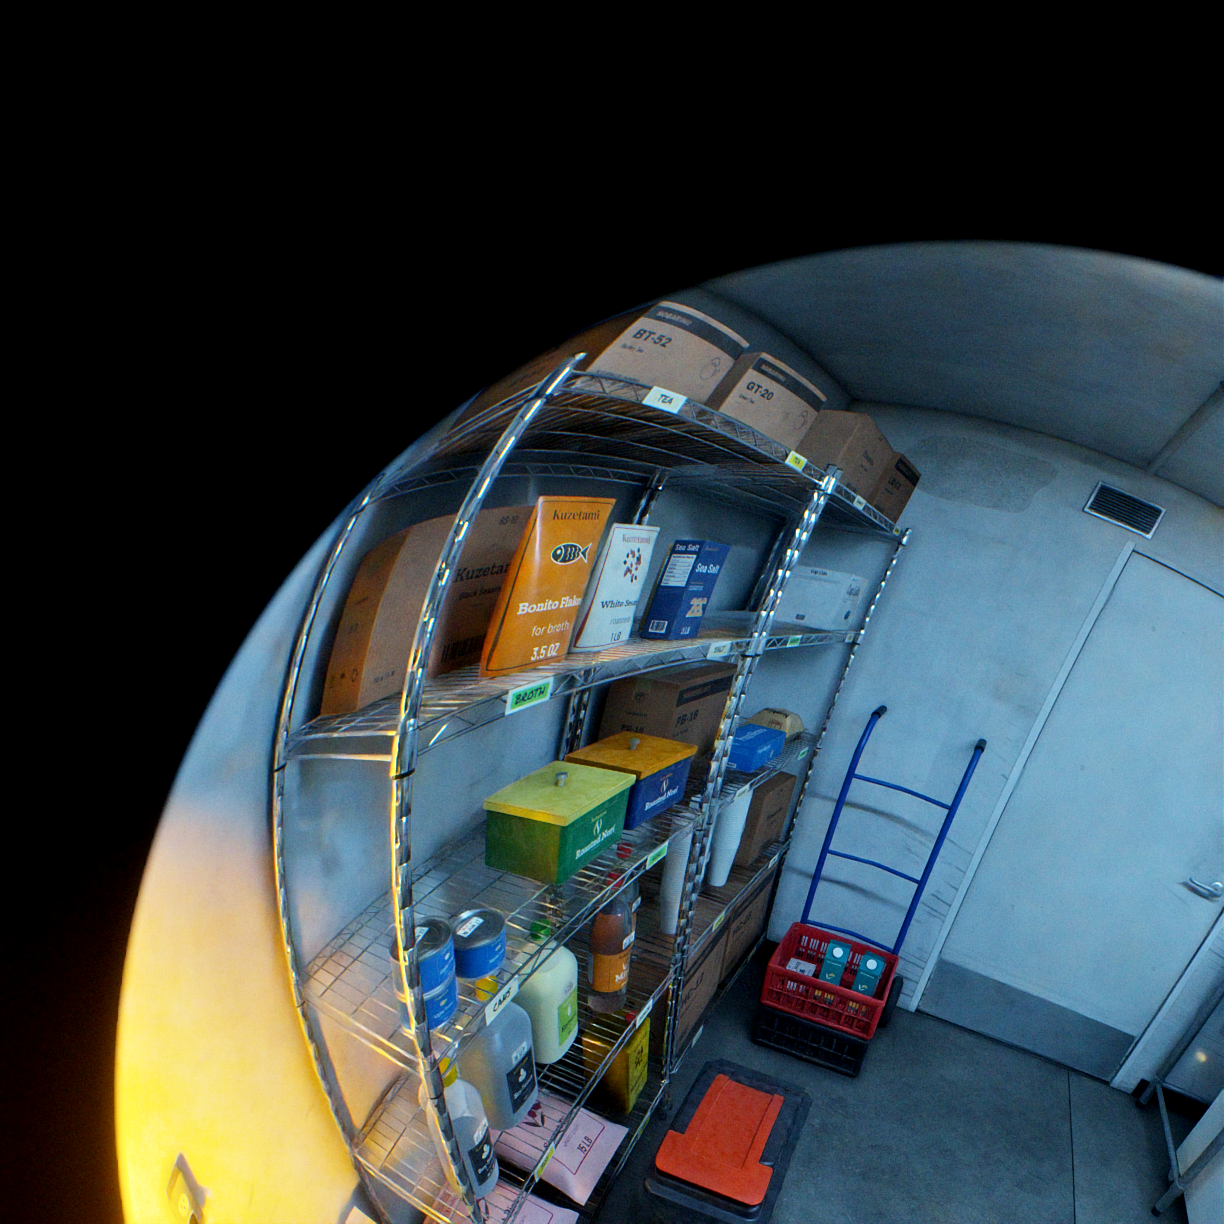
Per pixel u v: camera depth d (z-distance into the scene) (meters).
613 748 1.002
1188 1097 2.819
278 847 0.306
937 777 2.011
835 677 1.775
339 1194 0.703
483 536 0.273
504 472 0.239
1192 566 1.372
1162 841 2.095
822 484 0.689
